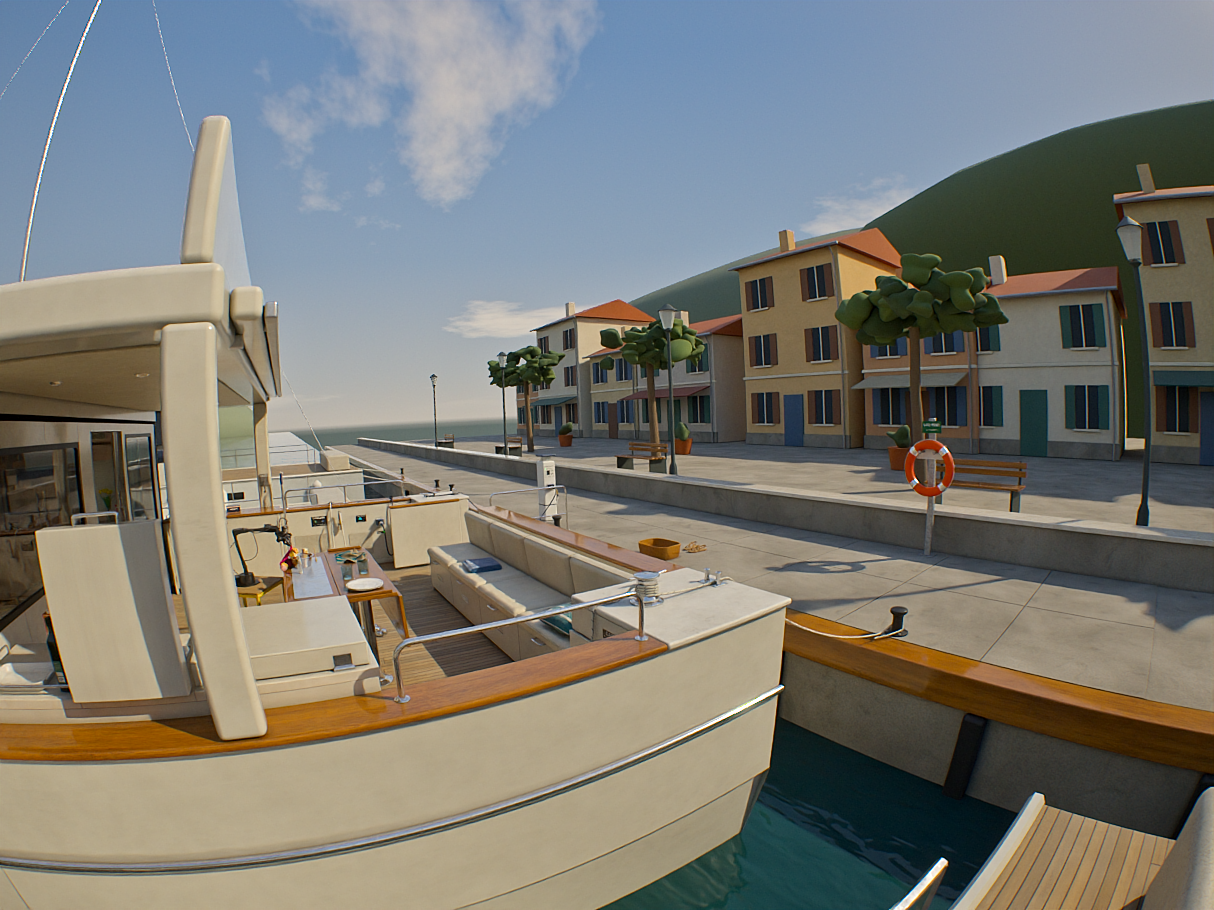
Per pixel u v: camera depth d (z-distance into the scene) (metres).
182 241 1.295
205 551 1.328
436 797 1.737
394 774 1.656
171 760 1.241
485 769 1.839
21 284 0.963
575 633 2.900
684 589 2.853
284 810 1.439
